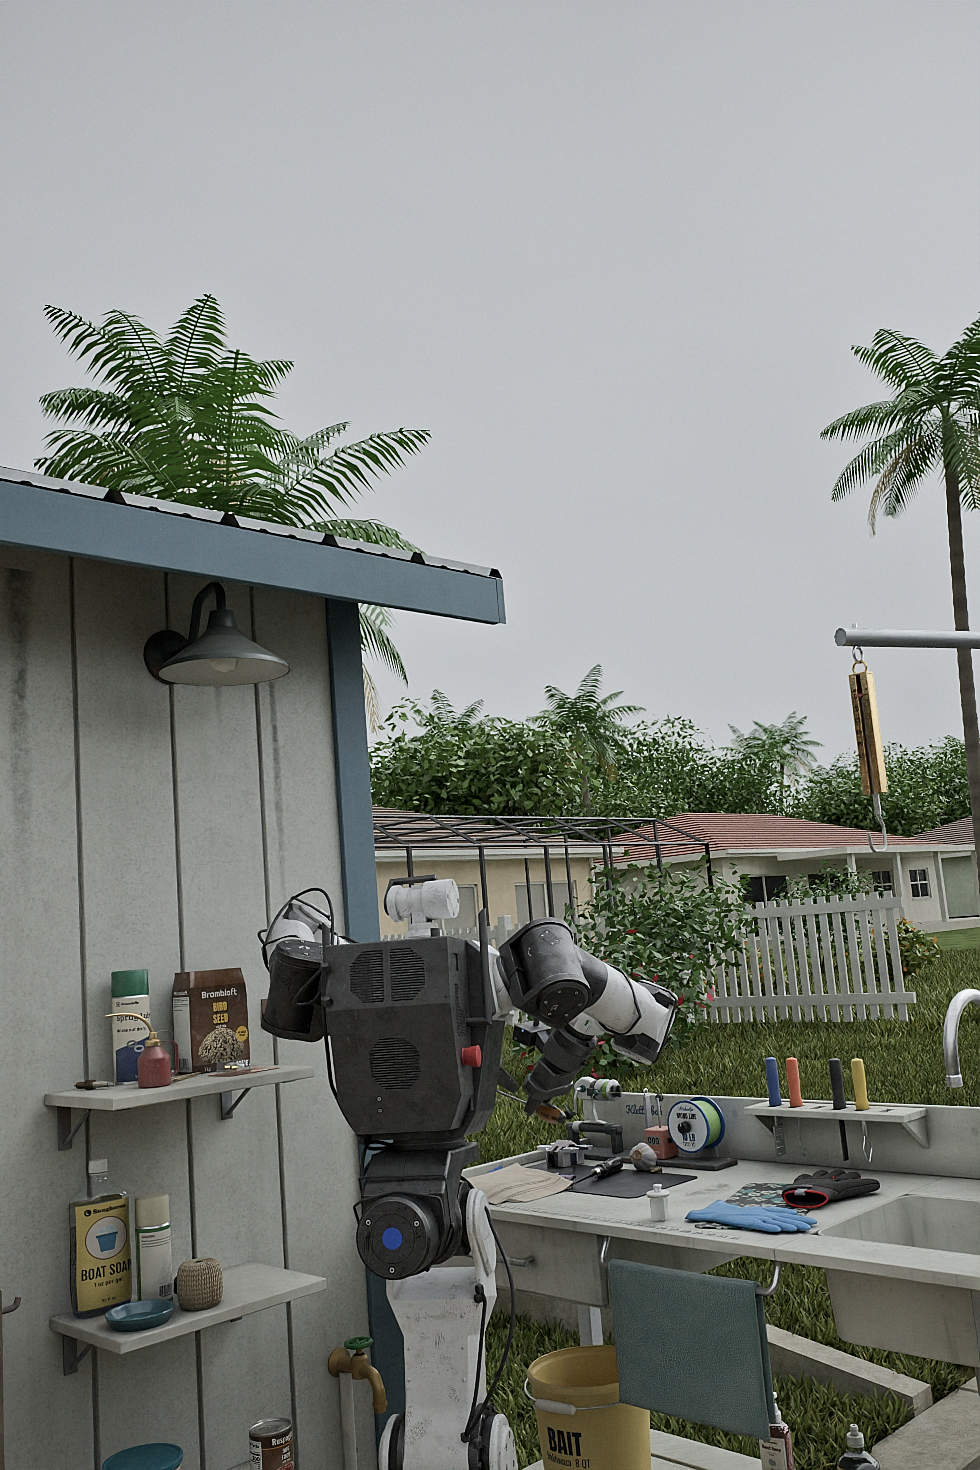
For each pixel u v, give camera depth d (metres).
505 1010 2.033
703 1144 2.640
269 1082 2.226
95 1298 2.115
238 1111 2.454
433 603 2.634
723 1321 2.018
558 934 2.040
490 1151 6.379
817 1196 2.283
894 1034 10.021
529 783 48.201
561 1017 1.995
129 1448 2.107
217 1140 2.413
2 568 2.297
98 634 2.411
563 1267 2.310
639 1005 2.105
